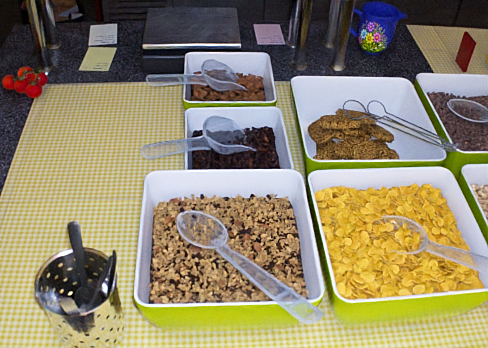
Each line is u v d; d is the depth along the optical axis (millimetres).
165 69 1275
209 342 795
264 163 1018
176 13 1342
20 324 791
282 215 886
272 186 918
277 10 2677
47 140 1101
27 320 797
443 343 809
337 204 894
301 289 783
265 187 918
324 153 1050
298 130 1009
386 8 1393
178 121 1169
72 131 1126
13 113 1162
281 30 1485
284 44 1430
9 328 784
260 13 2682
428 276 788
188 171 884
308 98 1135
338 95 1137
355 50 1431
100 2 2592
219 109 1065
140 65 1321
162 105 1207
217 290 764
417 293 767
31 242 907
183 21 1313
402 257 812
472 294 741
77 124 1144
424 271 801
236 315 728
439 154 972
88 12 3343
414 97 1089
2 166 1039
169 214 880
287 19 2718
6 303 815
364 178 922
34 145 1087
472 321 841
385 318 779
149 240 836
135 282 721
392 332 822
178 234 834
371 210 879
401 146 1117
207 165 998
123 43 1394
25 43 1378
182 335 800
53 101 1198
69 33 1422
